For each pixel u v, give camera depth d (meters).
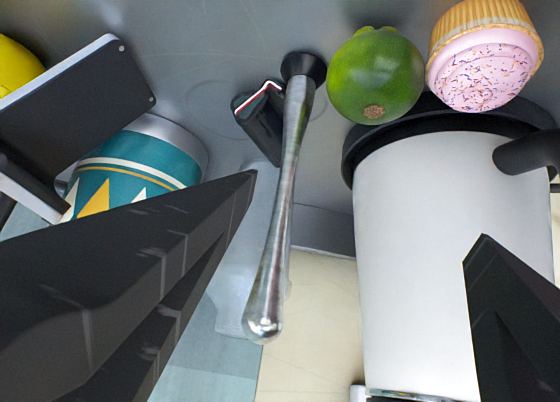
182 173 0.379
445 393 0.226
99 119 0.318
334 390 0.450
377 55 0.217
